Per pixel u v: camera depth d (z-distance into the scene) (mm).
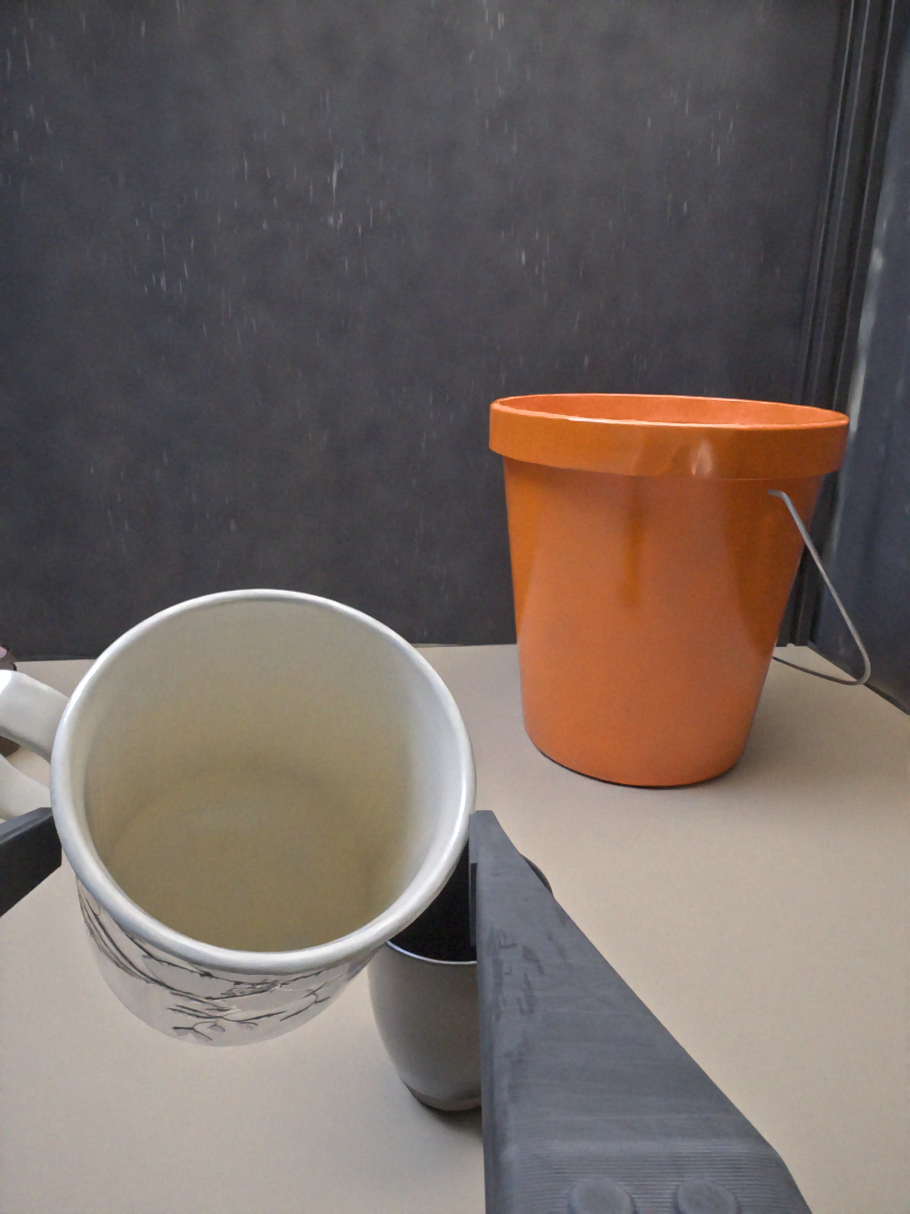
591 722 591
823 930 458
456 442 807
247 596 176
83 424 751
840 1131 339
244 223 719
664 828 553
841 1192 314
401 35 690
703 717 576
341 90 701
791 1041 384
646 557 524
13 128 670
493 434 585
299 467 797
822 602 877
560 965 90
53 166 683
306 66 691
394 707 190
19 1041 375
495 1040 76
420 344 776
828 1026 393
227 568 812
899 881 501
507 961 92
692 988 416
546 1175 57
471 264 755
